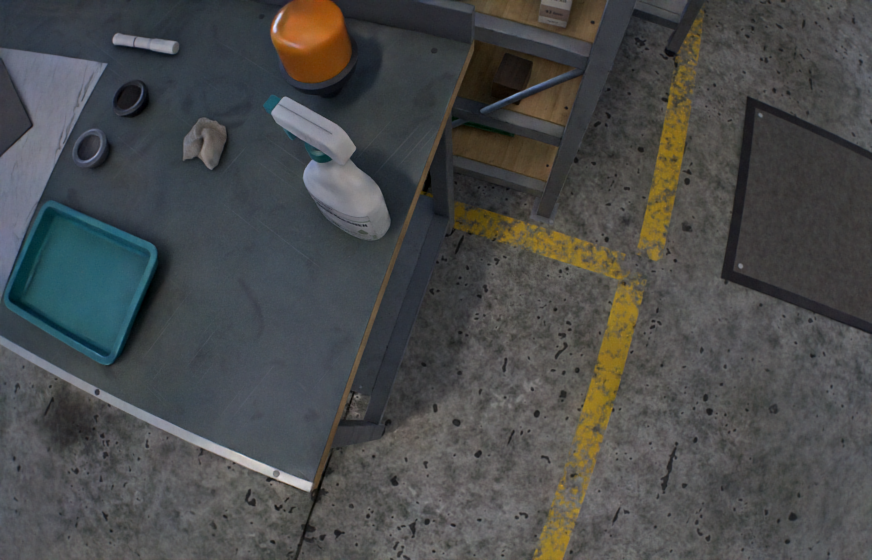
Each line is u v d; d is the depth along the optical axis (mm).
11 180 866
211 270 816
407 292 1517
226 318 800
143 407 776
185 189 845
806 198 1721
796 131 1774
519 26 978
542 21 974
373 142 848
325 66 743
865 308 1634
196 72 891
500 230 1731
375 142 848
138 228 835
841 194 1720
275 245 820
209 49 900
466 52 877
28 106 898
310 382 777
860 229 1692
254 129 861
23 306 799
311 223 825
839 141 1763
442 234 1546
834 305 1641
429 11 826
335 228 822
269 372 782
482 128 1616
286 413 769
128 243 807
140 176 854
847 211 1707
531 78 1307
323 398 772
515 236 1725
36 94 903
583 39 968
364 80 872
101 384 785
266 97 873
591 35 970
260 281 809
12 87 883
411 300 1512
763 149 1761
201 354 790
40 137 881
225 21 912
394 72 873
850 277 1658
